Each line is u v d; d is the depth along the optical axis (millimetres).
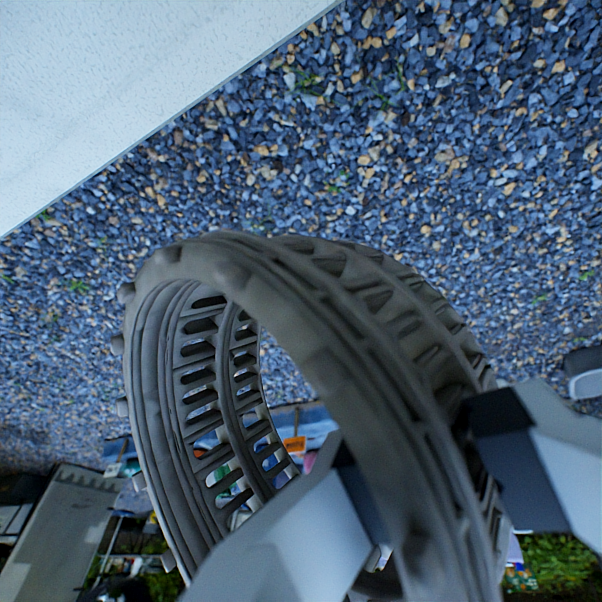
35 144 177
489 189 951
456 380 71
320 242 88
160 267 76
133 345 100
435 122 812
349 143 858
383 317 80
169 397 119
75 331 1571
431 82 744
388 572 108
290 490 56
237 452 138
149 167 920
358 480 56
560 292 1274
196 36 140
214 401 141
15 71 152
